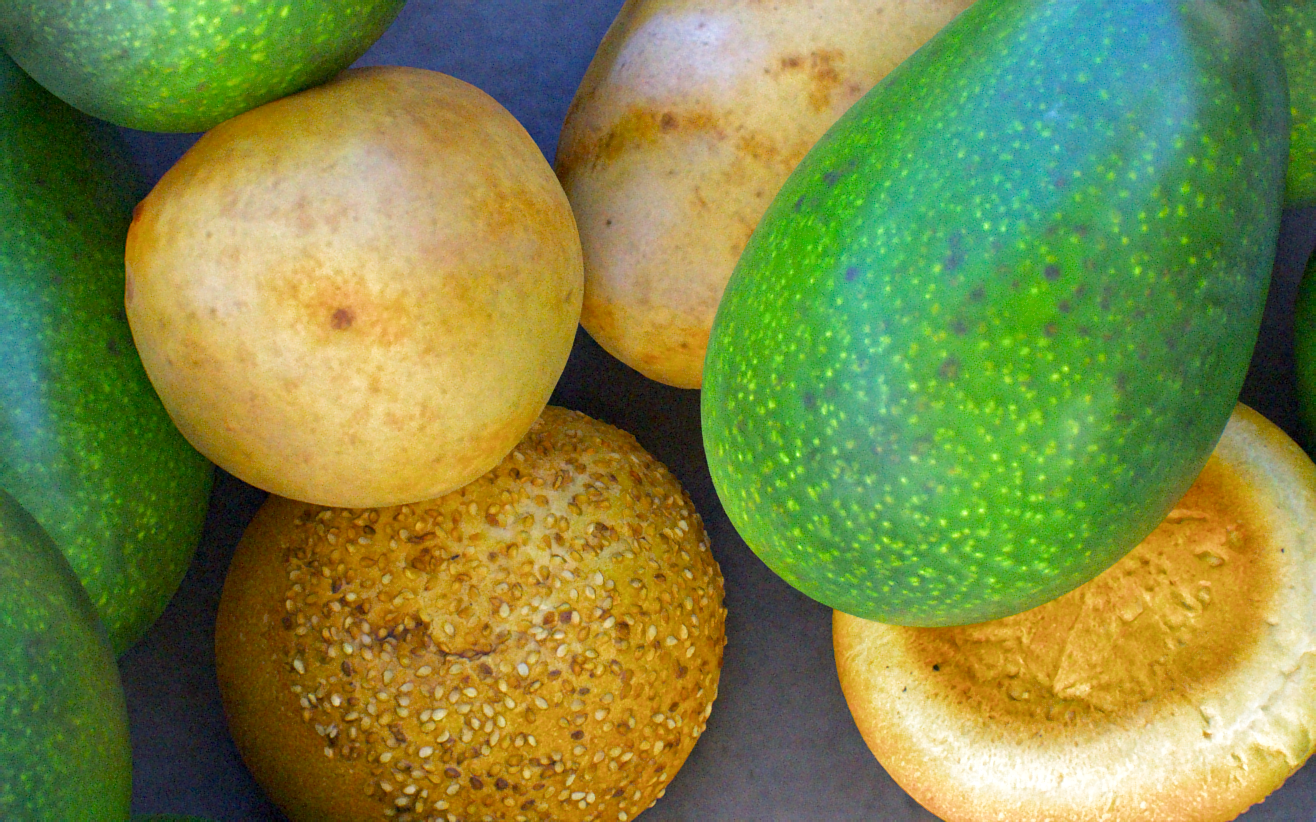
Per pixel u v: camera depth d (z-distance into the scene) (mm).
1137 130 335
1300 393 397
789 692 414
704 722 401
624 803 390
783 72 381
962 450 334
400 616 383
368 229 338
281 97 358
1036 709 376
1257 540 376
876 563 345
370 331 338
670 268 385
